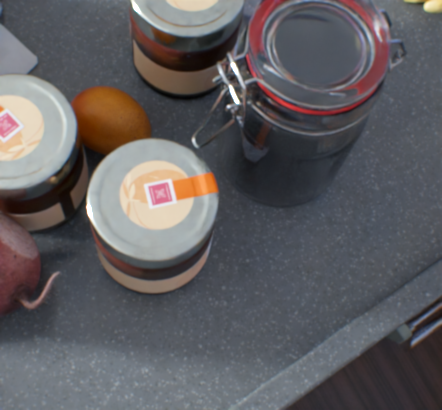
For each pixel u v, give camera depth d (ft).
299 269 1.649
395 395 4.580
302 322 1.610
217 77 1.330
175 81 1.679
